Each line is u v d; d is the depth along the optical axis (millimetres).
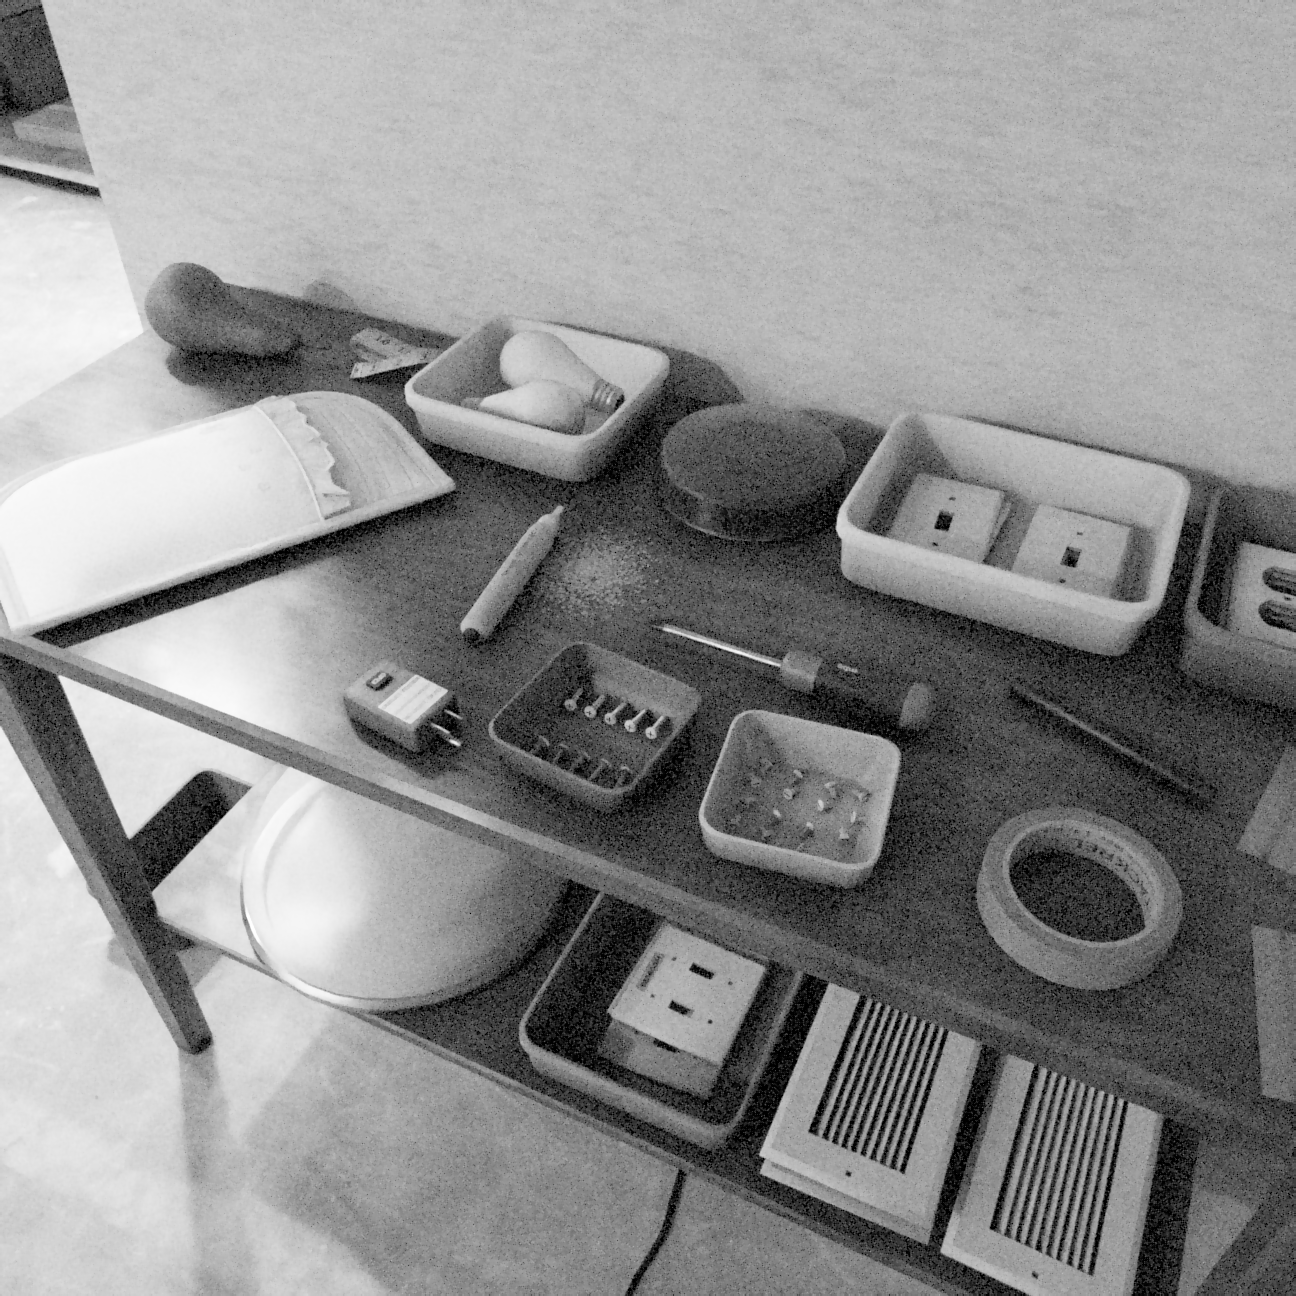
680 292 1000
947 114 822
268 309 1152
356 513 881
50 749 1040
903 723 730
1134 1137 1037
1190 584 777
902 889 654
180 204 1183
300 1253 1234
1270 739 740
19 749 1048
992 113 810
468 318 1115
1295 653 717
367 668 781
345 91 1020
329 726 742
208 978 1472
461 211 1045
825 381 992
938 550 846
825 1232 1009
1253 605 787
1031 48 775
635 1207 1271
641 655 792
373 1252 1235
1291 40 713
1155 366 867
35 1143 1317
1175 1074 575
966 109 815
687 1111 1078
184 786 1593
